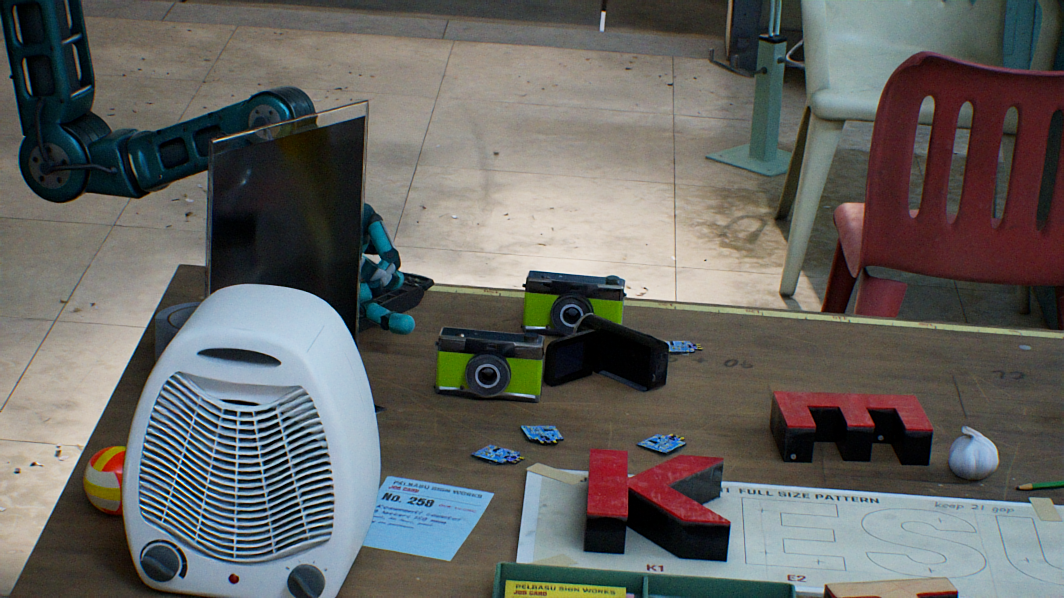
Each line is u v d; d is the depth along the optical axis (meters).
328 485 2.394
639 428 2.756
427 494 2.559
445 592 2.371
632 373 2.869
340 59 7.188
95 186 2.959
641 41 7.576
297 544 2.287
